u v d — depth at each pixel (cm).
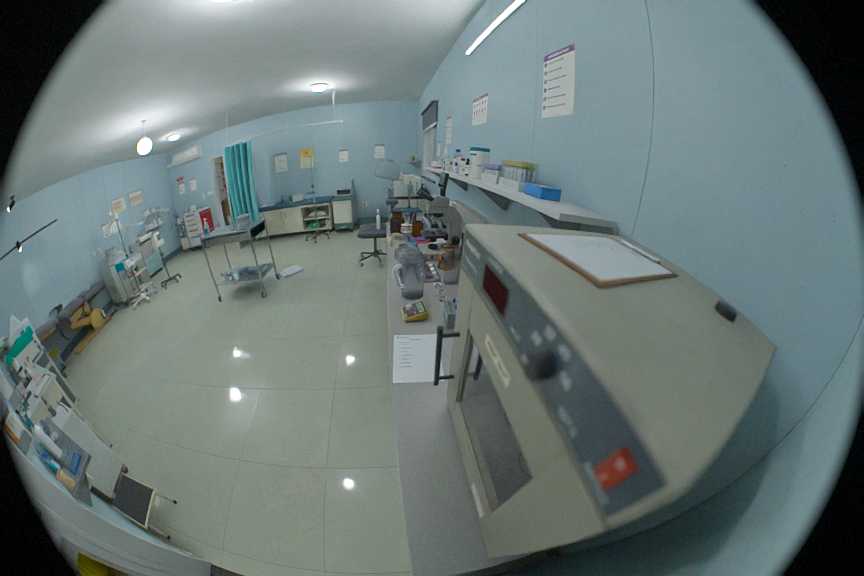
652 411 9.6
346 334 216.2
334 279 304.6
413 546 32.6
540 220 94.3
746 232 19.2
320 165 447.2
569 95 58.8
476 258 34.7
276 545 70.4
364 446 129.9
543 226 92.8
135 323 194.5
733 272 23.6
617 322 16.9
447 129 218.1
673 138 30.2
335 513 93.3
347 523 89.7
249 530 72.3
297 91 259.0
